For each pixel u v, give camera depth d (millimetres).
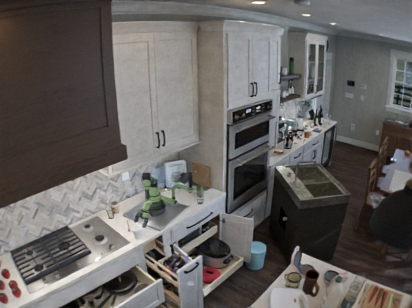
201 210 2646
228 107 2587
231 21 2267
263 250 3000
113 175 2236
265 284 2861
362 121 6260
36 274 1707
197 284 2214
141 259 2289
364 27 3767
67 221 2351
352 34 5691
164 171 3089
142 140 2379
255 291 2779
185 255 2362
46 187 1578
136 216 2248
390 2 1427
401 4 1385
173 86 2470
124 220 2469
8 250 1946
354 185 4732
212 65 2509
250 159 2891
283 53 4326
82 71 1597
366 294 1536
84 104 1671
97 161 1814
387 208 914
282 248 3231
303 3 2069
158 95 2366
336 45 6105
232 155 2769
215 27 2332
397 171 3466
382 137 5581
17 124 1378
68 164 1677
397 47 5045
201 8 2801
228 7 2983
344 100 6437
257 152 3105
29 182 1486
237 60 2527
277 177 3360
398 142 5642
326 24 4419
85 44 1556
